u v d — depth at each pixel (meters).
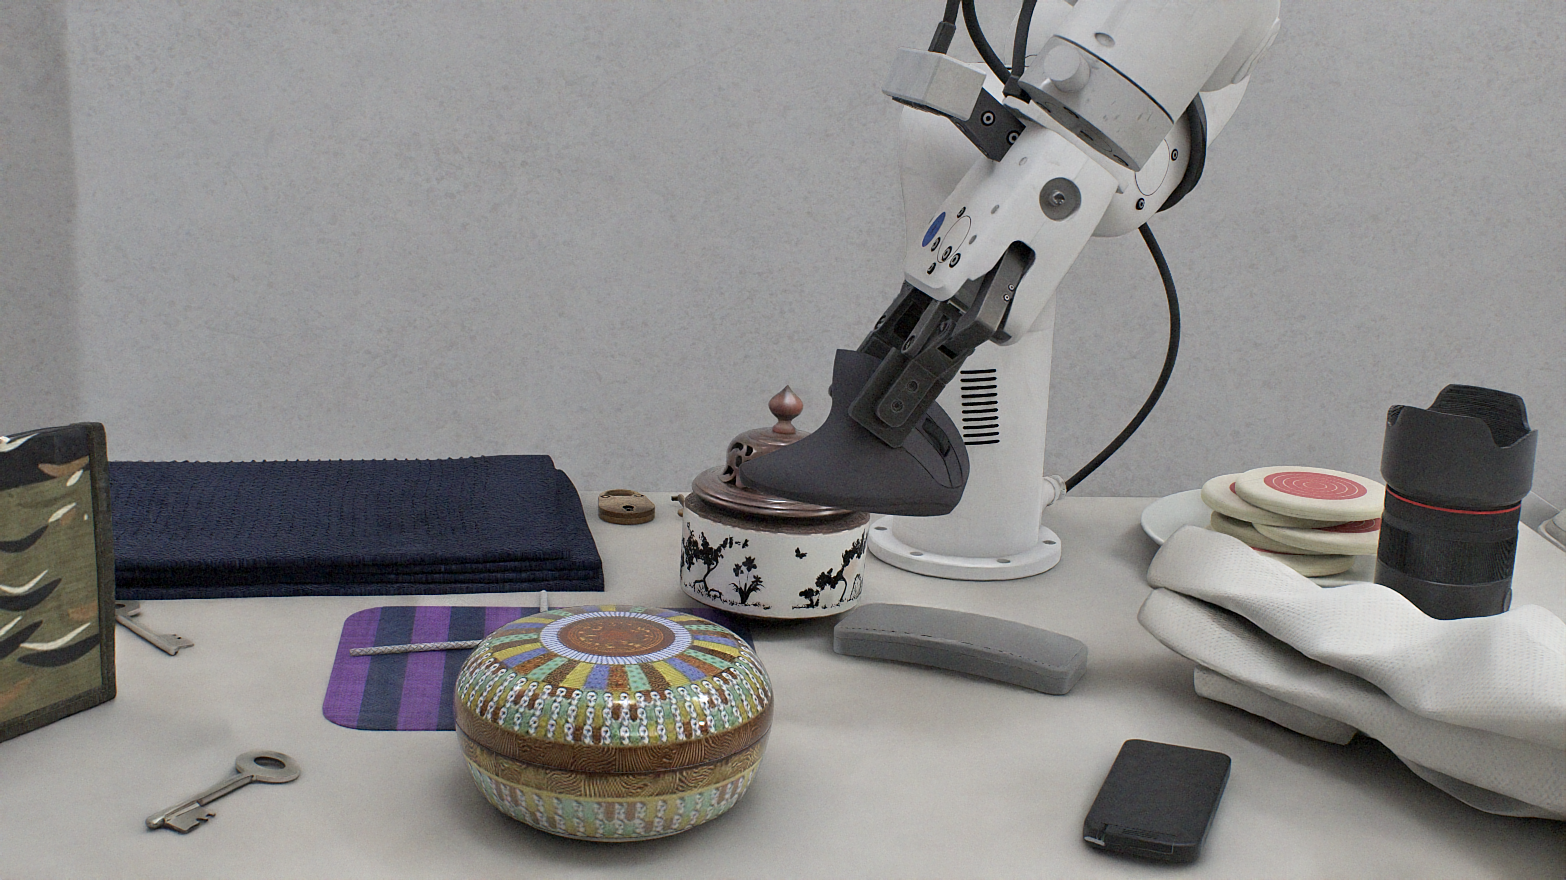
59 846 0.959
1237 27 1.063
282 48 2.379
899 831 1.013
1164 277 1.383
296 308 2.453
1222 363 2.583
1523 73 2.531
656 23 2.414
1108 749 1.113
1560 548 1.586
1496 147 2.550
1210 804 1.028
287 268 2.441
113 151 2.388
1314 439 2.620
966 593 1.343
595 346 2.500
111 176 2.394
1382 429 2.626
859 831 1.011
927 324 1.057
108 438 2.469
